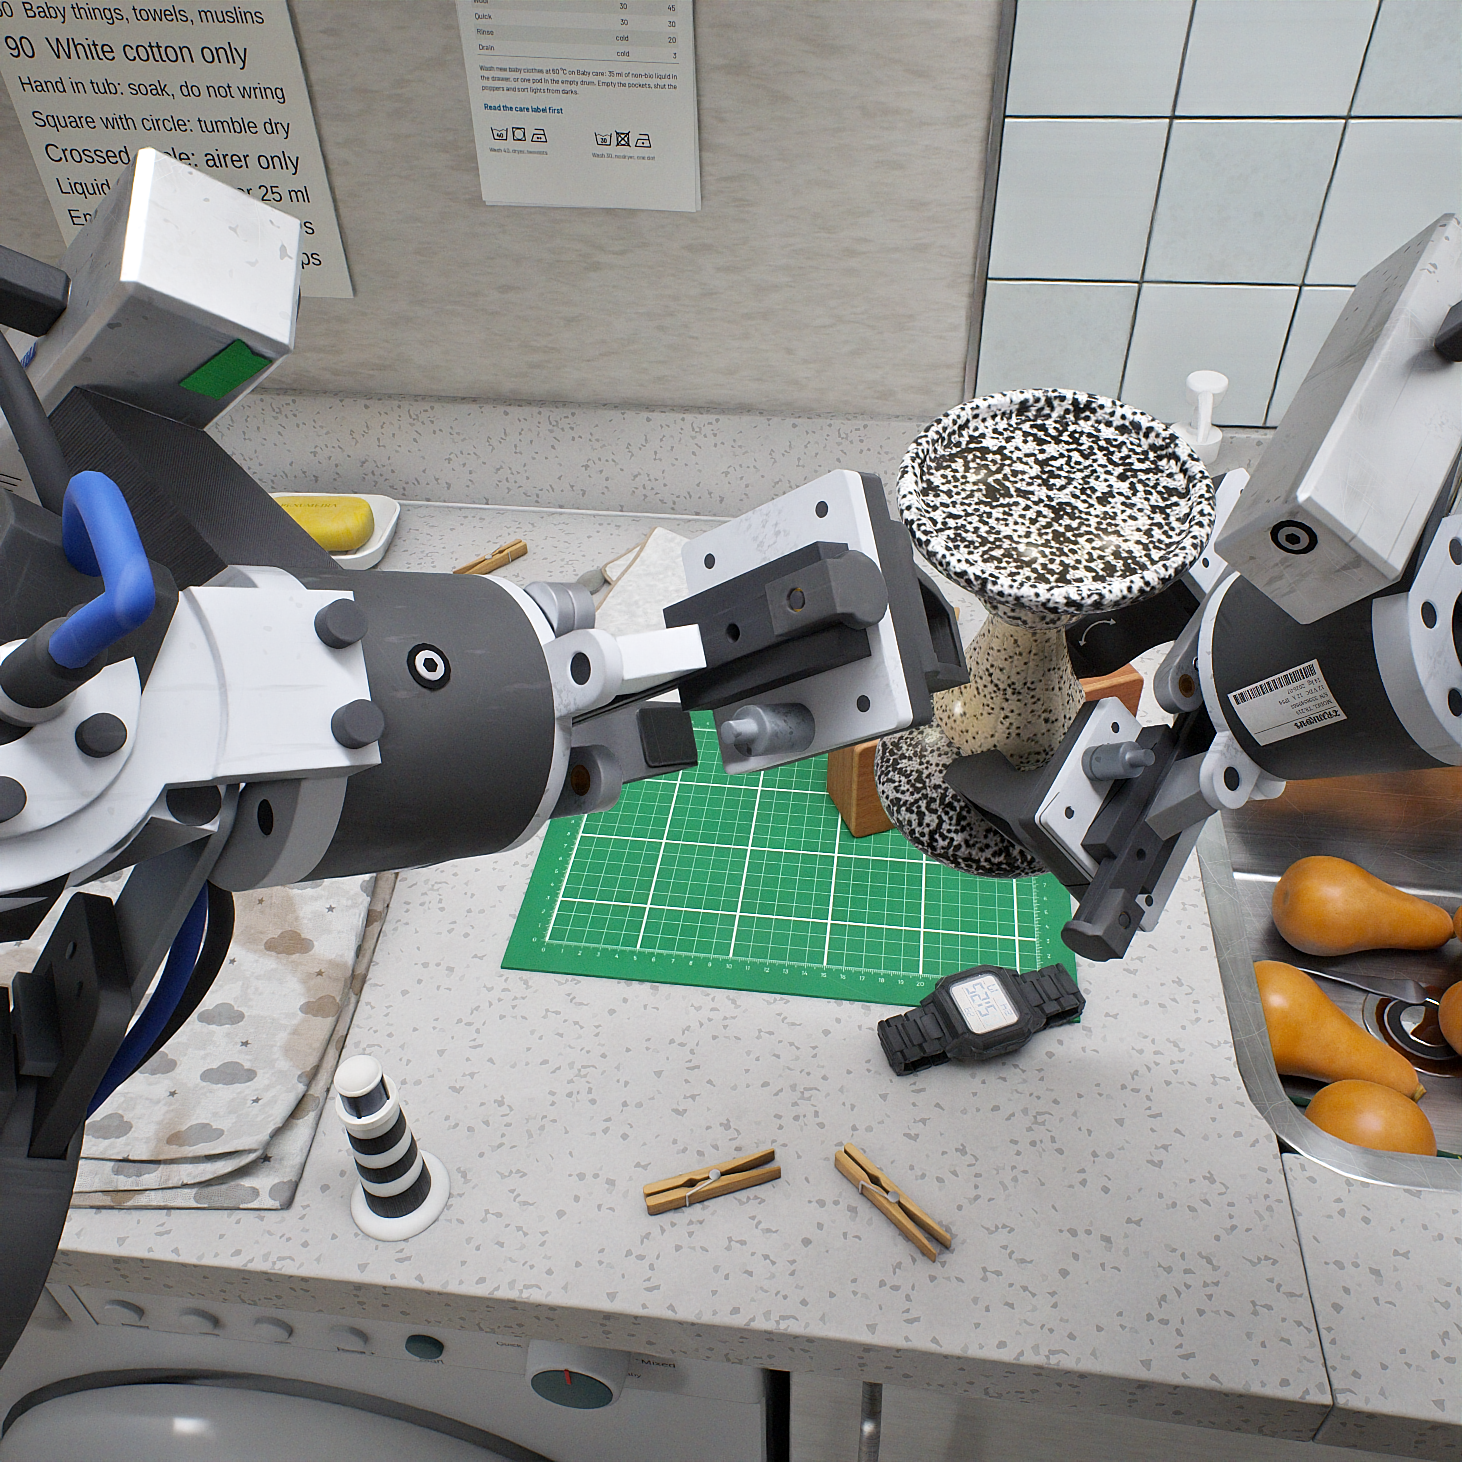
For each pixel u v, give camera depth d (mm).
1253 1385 521
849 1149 592
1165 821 323
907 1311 545
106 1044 207
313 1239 576
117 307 186
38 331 206
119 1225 584
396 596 227
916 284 897
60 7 851
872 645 220
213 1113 612
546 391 987
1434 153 797
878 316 915
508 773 234
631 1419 733
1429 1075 817
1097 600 315
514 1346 681
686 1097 625
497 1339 679
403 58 847
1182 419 927
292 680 196
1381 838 909
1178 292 870
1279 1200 579
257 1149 588
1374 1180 585
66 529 167
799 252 893
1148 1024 651
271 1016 660
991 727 392
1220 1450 646
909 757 432
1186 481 341
